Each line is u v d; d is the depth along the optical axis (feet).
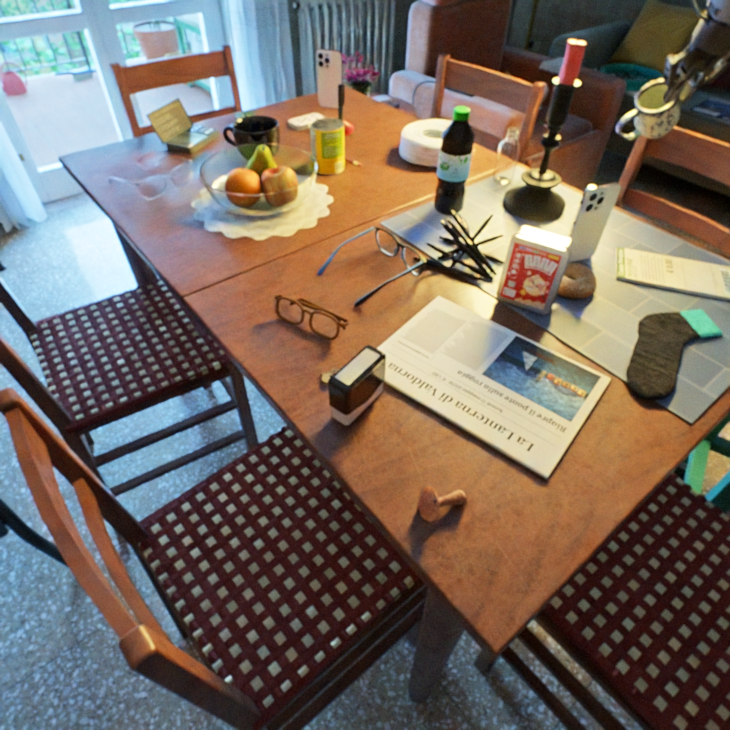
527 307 2.777
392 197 3.683
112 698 3.647
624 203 4.550
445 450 2.150
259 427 5.355
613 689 2.495
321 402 2.323
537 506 1.974
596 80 7.277
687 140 3.991
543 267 2.599
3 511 3.458
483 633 1.652
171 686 1.522
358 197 3.675
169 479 4.902
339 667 2.916
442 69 5.260
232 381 4.056
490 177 3.911
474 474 2.070
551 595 1.742
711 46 2.987
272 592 2.718
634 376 2.422
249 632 2.582
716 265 3.084
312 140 3.793
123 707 3.610
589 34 9.258
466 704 3.657
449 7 6.959
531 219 3.460
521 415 2.259
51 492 1.765
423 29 7.042
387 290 2.914
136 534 2.842
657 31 9.020
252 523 2.992
